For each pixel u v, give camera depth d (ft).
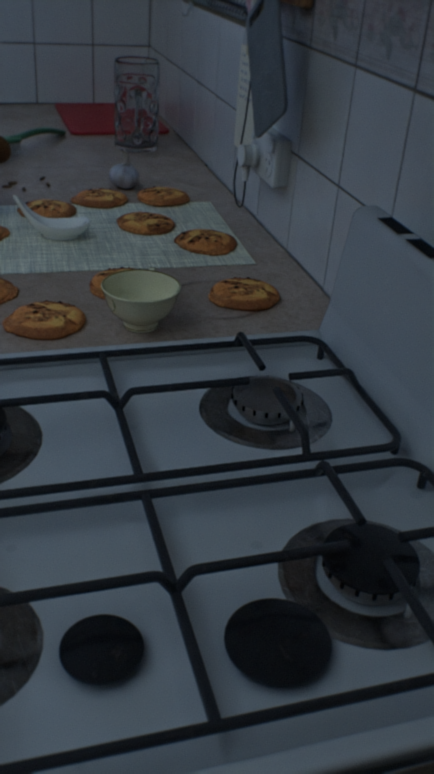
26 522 2.060
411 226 2.832
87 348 2.827
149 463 2.318
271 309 3.445
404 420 2.480
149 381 2.729
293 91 3.789
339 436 2.507
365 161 3.131
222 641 1.759
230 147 4.845
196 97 5.513
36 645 1.704
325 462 2.145
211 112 5.184
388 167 2.955
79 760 1.413
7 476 2.211
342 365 2.758
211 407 2.588
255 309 3.404
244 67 4.442
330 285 3.572
